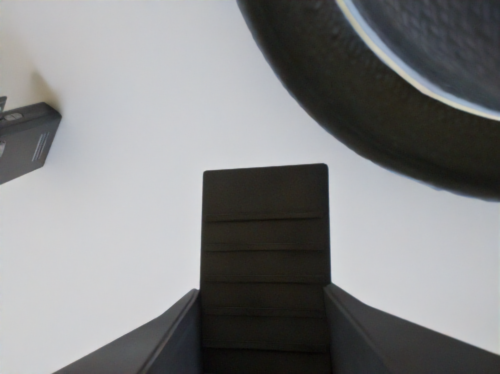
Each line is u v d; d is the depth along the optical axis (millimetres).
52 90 251
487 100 143
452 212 203
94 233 277
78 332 313
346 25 188
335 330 121
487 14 91
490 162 186
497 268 204
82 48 236
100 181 262
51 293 308
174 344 109
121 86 236
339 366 120
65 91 249
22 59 251
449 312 219
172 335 108
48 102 255
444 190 183
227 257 144
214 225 147
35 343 332
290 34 195
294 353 133
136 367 89
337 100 196
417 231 211
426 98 189
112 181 259
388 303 228
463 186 181
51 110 247
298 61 195
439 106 189
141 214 260
